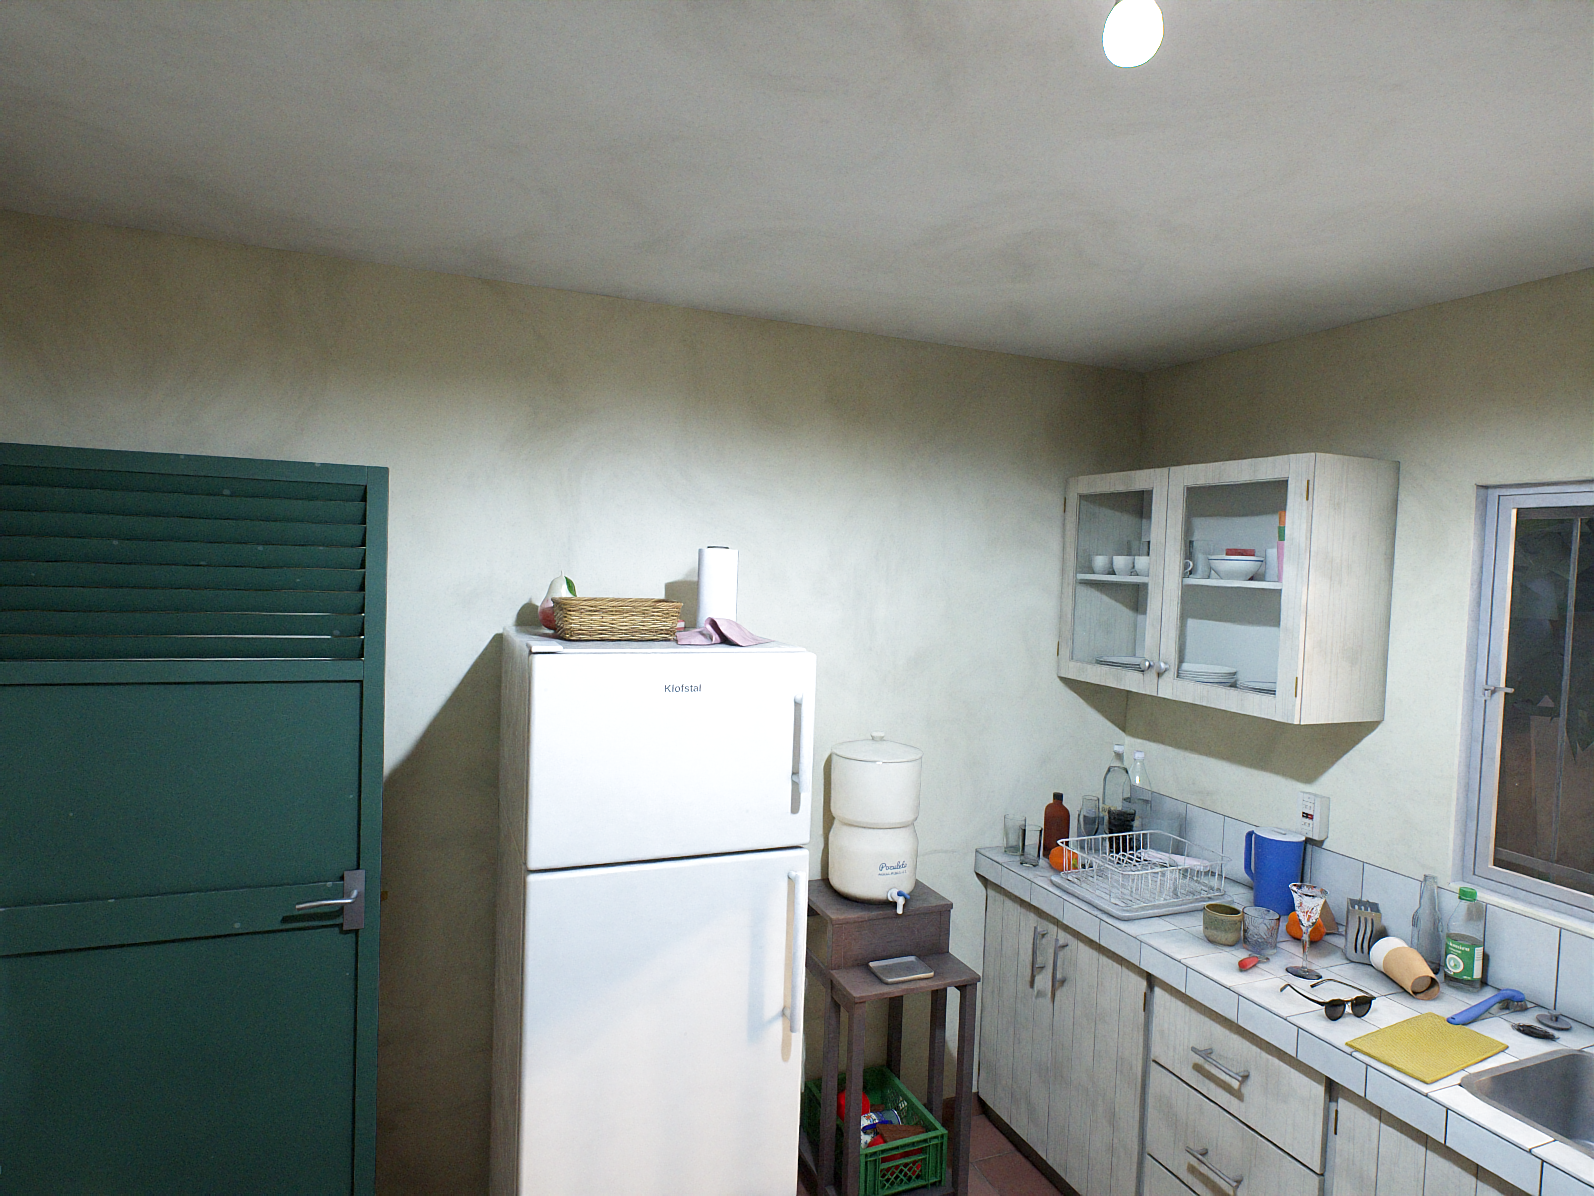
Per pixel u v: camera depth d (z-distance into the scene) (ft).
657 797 6.136
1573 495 6.664
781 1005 6.561
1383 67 4.027
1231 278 6.968
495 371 7.748
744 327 8.565
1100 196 5.529
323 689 6.975
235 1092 6.901
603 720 5.972
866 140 4.906
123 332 6.750
